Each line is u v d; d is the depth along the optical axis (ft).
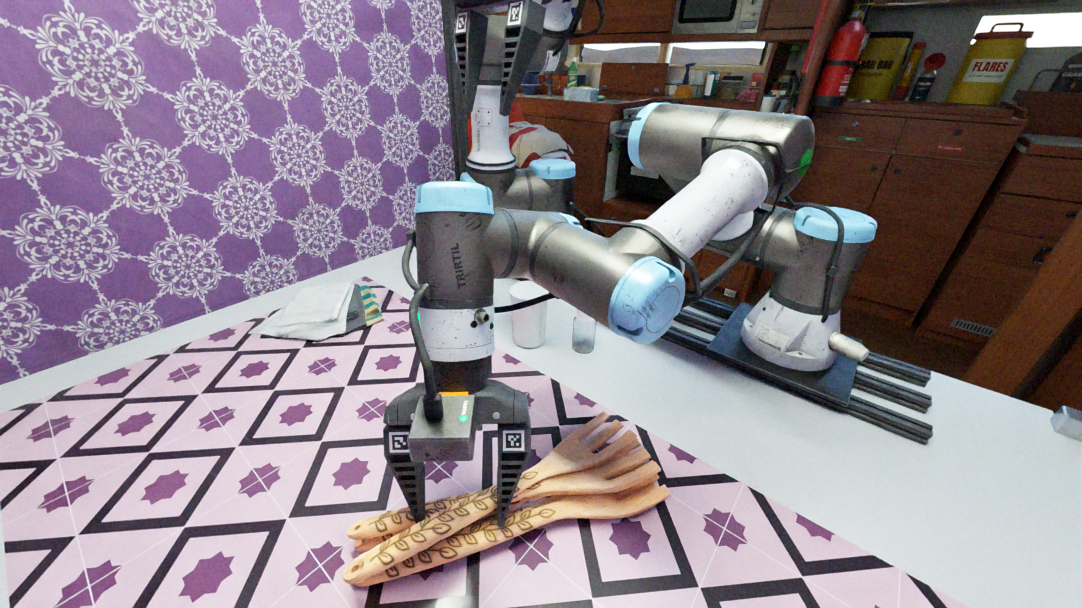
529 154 5.315
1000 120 5.158
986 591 1.176
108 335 2.091
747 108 7.531
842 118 6.123
